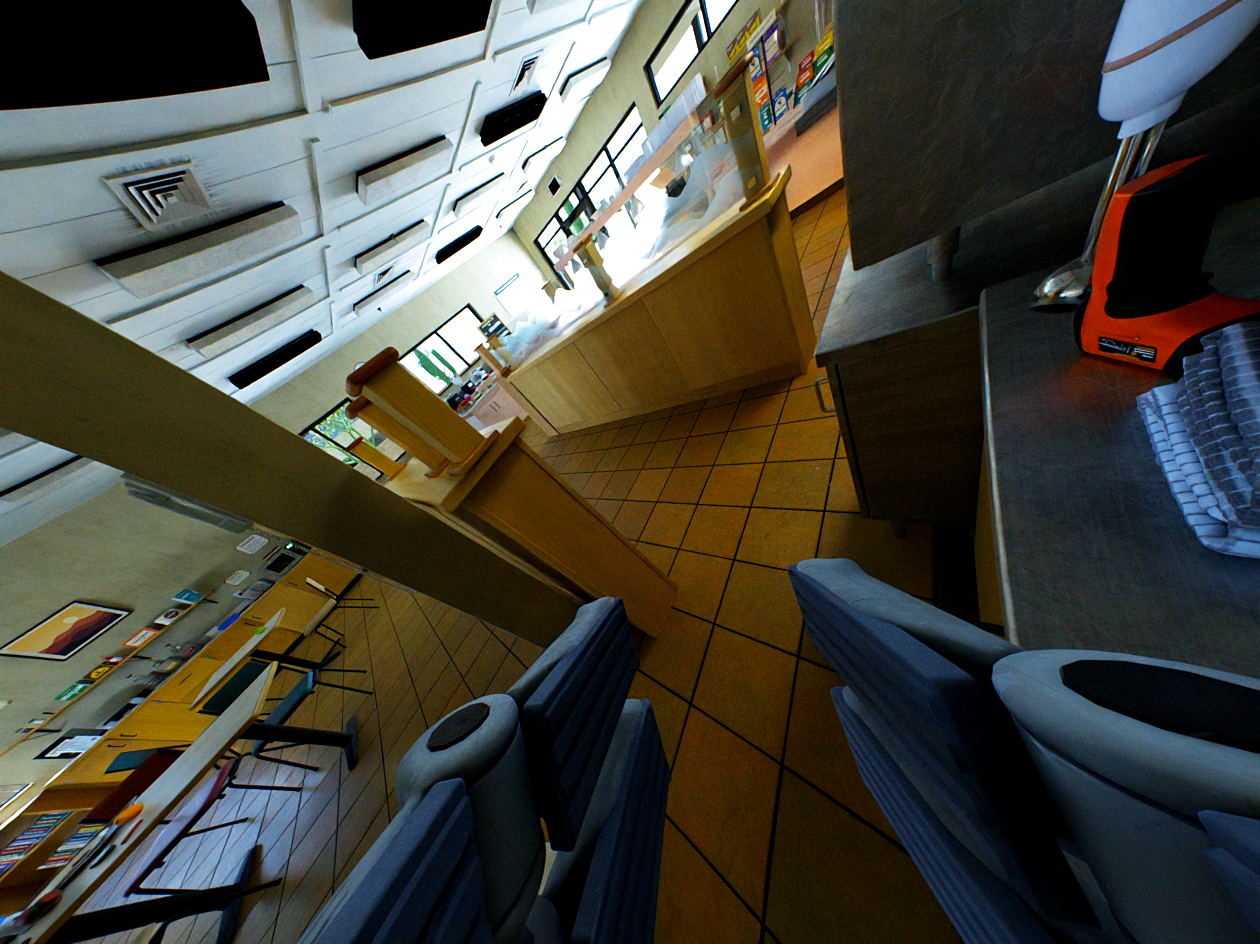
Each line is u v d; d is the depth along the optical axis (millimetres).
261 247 2606
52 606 4189
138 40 1461
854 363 666
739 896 823
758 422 1894
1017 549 285
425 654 2517
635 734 75
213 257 2391
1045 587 263
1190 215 275
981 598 738
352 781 2050
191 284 2603
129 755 3019
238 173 2196
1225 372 241
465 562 965
